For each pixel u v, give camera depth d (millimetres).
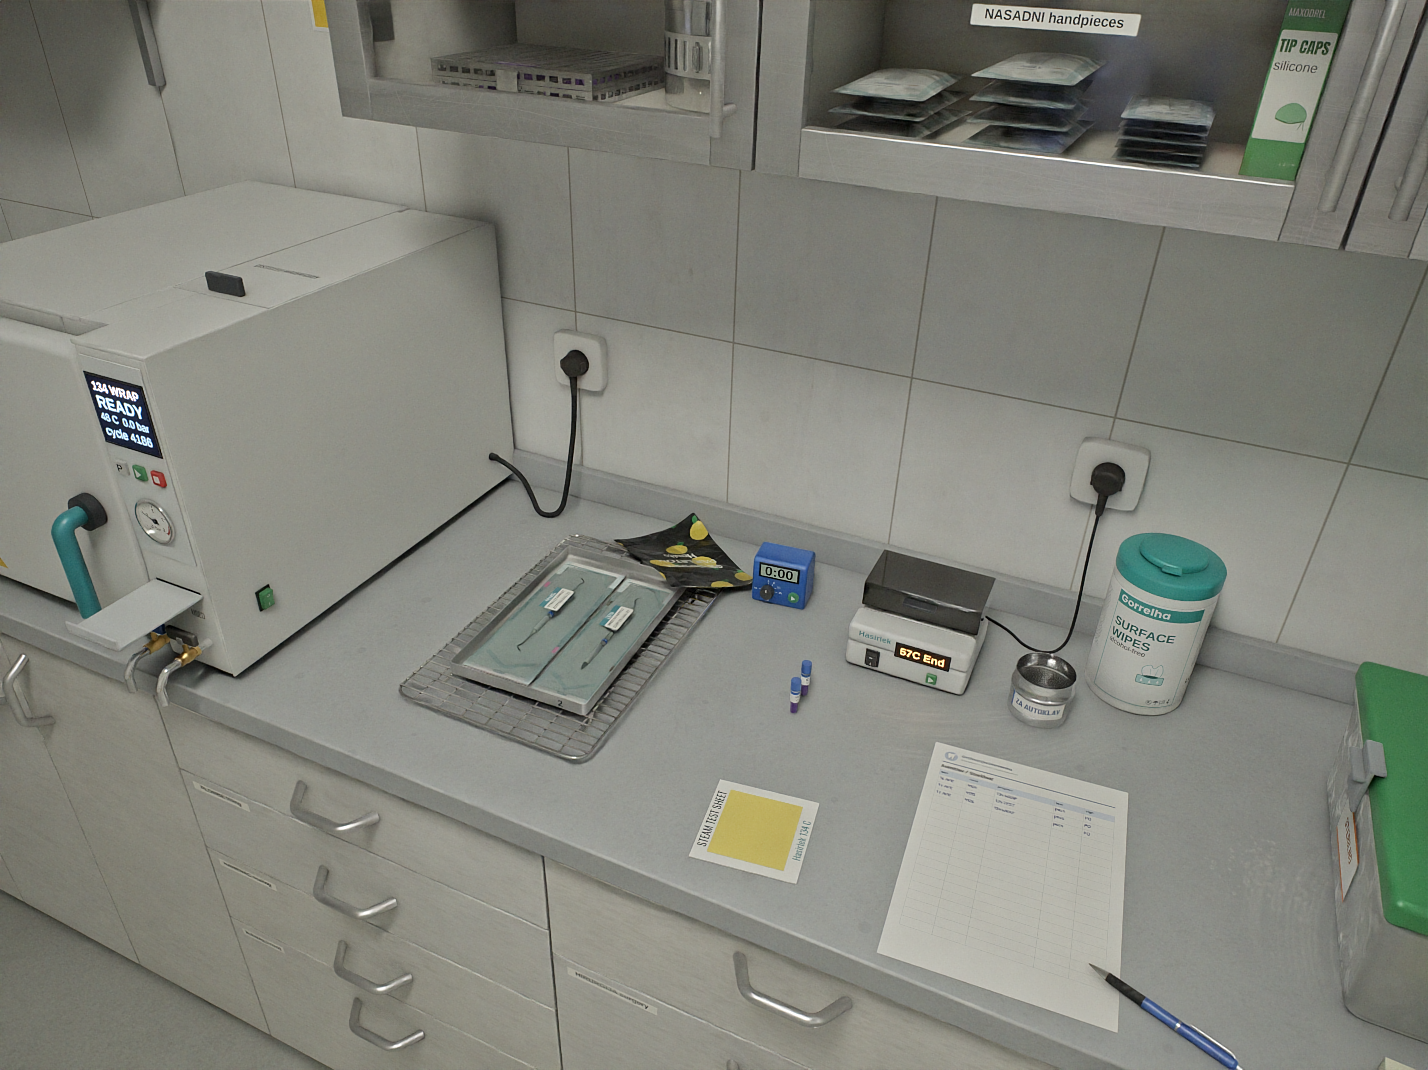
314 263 1252
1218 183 776
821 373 1353
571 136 986
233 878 1449
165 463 1053
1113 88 1048
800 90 874
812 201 1248
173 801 1412
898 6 1096
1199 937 954
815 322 1322
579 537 1483
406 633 1307
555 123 987
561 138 991
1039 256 1167
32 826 1682
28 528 1239
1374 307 1051
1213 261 1094
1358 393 1095
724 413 1448
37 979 1861
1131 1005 892
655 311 1416
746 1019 1077
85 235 1321
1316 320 1079
